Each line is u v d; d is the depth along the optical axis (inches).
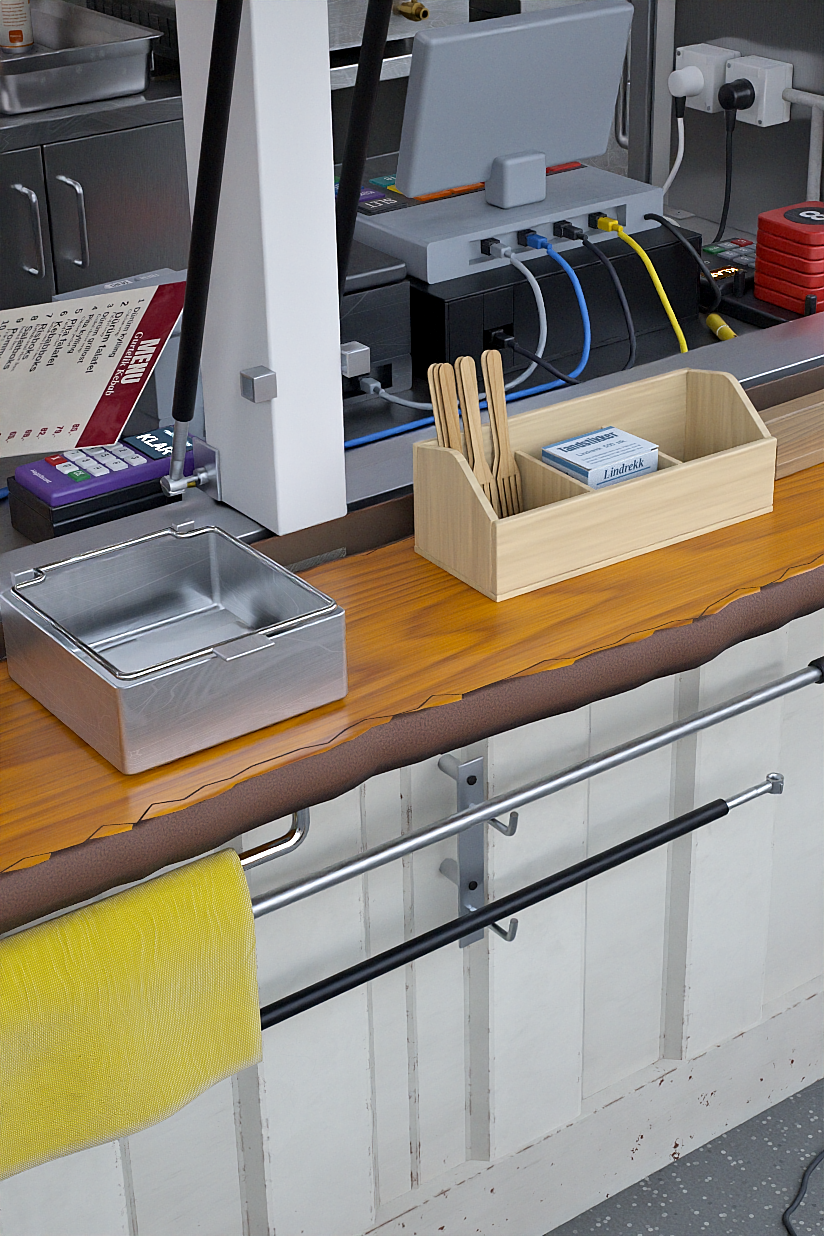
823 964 99.51
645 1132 94.15
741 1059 96.60
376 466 74.60
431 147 86.64
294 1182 81.68
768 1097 99.11
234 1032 61.59
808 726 91.99
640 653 64.17
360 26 147.25
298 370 67.39
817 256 90.24
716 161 105.51
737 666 86.41
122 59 138.95
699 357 84.04
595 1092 92.42
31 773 57.89
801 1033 98.80
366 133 65.85
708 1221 92.93
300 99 63.74
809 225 90.67
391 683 62.03
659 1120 94.46
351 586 67.85
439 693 61.44
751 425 71.59
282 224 64.99
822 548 69.67
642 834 83.41
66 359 78.94
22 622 60.27
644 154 111.11
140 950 58.14
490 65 85.94
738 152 104.05
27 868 53.87
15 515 74.69
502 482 69.98
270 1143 80.06
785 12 98.83
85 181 139.67
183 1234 80.05
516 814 76.18
